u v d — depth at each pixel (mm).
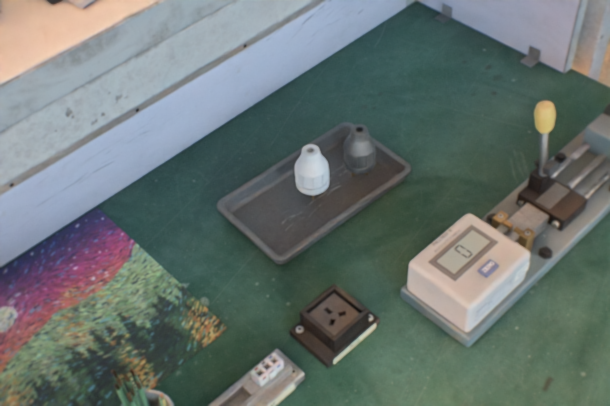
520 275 806
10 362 814
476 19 1137
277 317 834
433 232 900
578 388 760
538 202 873
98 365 806
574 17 1011
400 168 954
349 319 798
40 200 893
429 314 814
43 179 881
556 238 864
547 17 1042
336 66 1111
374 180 955
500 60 1100
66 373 802
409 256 879
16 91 484
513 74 1078
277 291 857
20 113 494
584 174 911
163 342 820
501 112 1028
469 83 1071
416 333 811
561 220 856
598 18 1047
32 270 894
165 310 847
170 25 543
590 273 850
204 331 826
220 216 934
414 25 1165
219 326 829
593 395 754
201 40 571
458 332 792
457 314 778
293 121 1039
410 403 759
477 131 1007
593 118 1011
